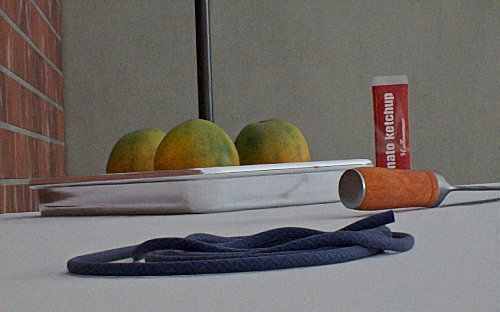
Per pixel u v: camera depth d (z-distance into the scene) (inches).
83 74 139.23
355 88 141.31
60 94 135.10
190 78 140.05
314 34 141.04
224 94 140.30
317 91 141.01
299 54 140.91
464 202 39.97
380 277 16.06
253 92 140.52
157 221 40.08
